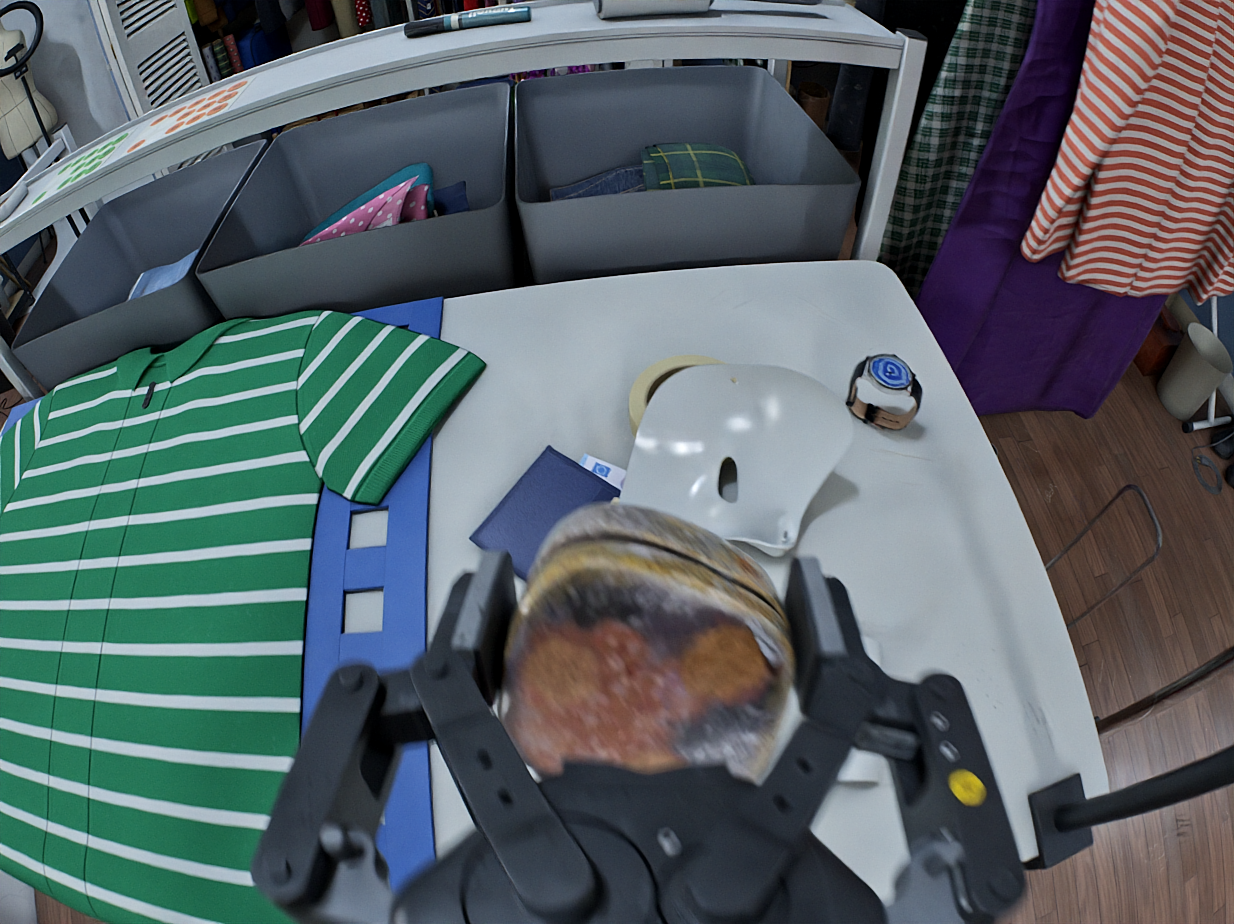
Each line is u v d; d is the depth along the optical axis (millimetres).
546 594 143
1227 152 333
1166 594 1127
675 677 147
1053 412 1451
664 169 808
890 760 126
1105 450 1375
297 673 410
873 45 476
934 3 581
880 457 506
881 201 630
